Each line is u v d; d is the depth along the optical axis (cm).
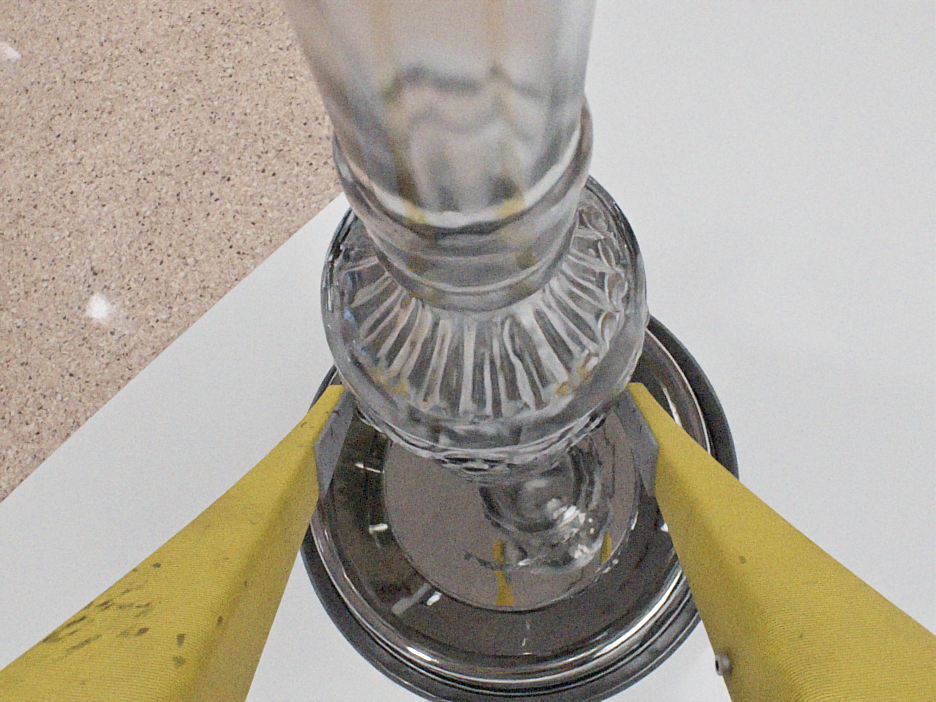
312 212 126.9
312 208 127.1
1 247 133.4
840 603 7.1
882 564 34.1
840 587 7.4
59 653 6.5
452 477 37.7
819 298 38.9
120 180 134.7
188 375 41.9
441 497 37.4
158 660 6.5
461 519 36.9
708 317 39.3
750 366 38.2
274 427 40.2
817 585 7.4
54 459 41.2
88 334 124.5
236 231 127.5
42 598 38.5
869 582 33.9
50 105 143.8
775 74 43.9
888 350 37.5
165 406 41.4
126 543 39.0
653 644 34.0
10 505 40.5
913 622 6.7
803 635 6.7
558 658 29.3
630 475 36.4
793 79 43.6
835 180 41.1
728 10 45.9
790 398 37.3
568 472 37.1
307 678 35.6
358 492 35.4
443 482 37.6
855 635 6.6
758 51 44.6
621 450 36.9
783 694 6.2
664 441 11.3
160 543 38.8
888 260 39.1
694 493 9.6
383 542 35.5
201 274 125.6
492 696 34.1
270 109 135.6
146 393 41.8
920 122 41.7
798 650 6.5
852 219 40.1
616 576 33.5
